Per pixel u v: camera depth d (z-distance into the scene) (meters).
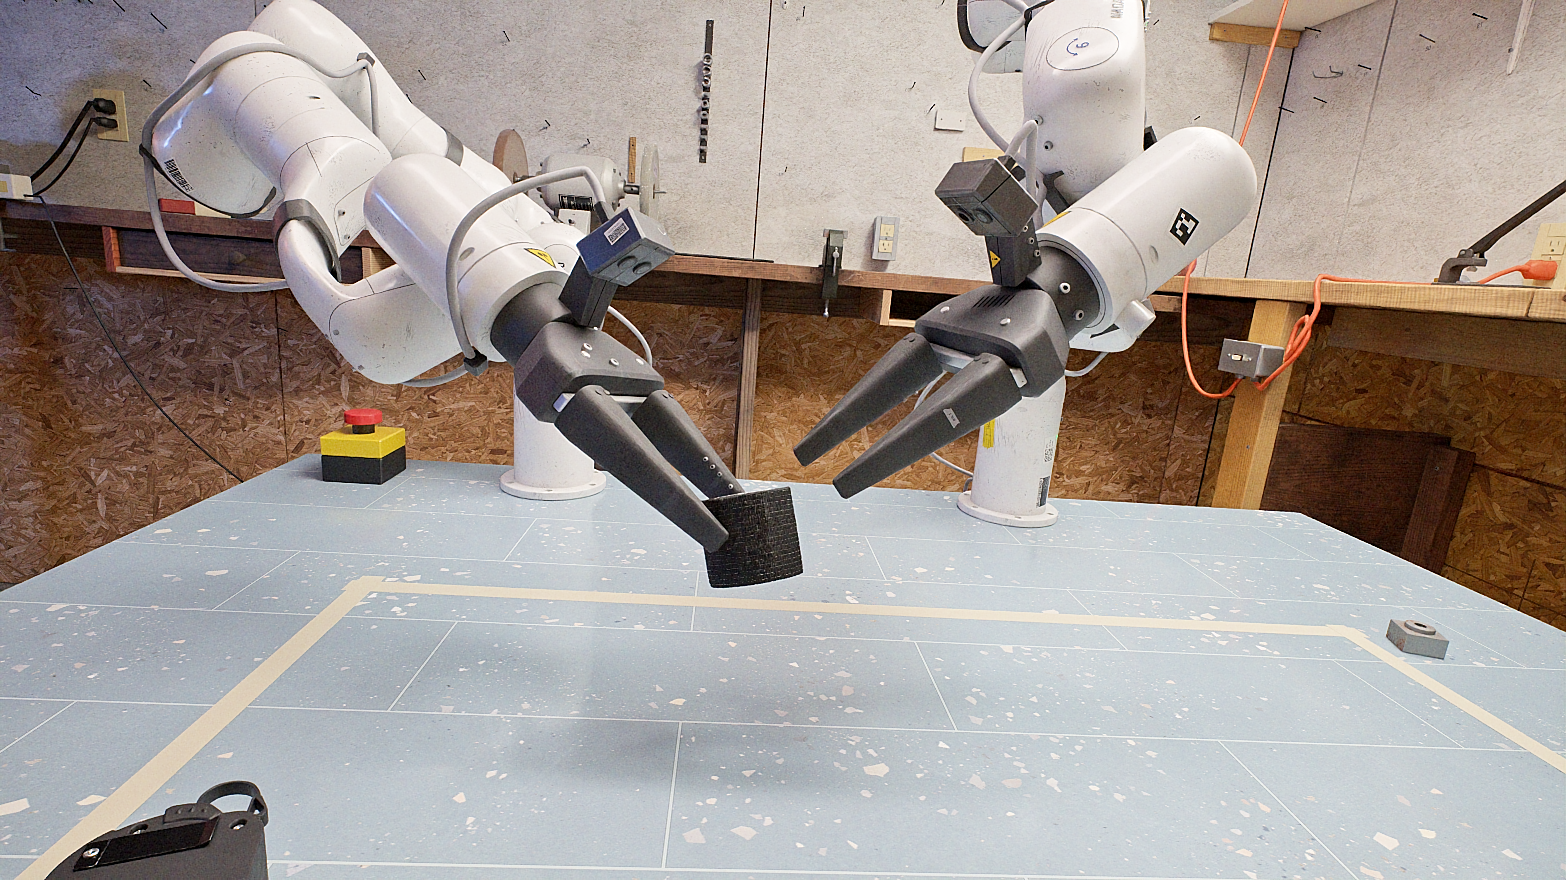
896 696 0.534
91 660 0.498
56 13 1.779
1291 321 1.360
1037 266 0.453
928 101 1.913
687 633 0.598
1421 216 1.527
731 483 0.477
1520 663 0.667
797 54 1.874
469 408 2.037
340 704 0.473
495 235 0.466
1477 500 1.373
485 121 1.876
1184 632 0.673
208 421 2.013
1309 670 0.622
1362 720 0.552
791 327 2.028
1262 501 1.440
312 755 0.426
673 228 1.955
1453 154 1.466
